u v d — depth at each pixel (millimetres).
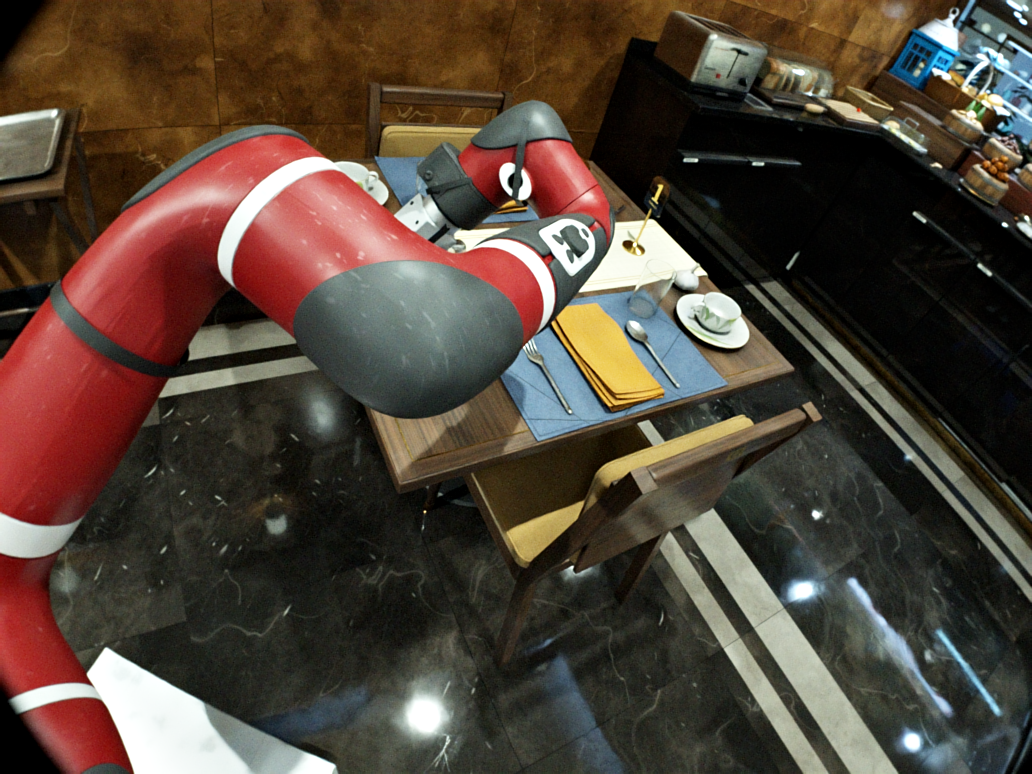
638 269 1289
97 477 336
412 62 1654
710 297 1197
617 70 2022
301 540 1381
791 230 2686
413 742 1141
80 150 1223
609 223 631
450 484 1591
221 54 1375
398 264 304
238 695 1103
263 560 1318
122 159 1438
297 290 302
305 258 298
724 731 1328
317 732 1101
